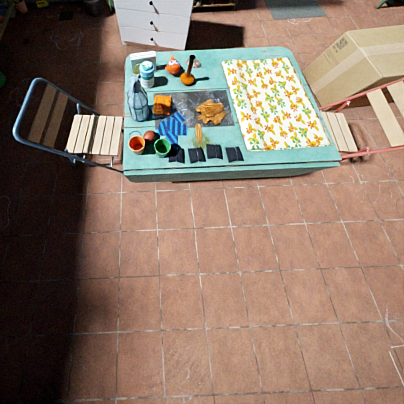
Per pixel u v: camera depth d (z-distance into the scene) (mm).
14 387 1108
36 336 1198
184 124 966
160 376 1114
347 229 1405
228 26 2326
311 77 1898
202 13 2436
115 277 1315
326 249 1357
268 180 1562
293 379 1099
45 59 2164
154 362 1139
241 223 1436
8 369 1139
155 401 1075
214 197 1516
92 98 1931
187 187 1552
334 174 1571
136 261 1350
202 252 1364
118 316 1230
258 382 1096
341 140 1219
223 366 1126
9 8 2211
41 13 2501
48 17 2450
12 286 1305
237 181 1564
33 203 1526
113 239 1410
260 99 1021
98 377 1118
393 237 1378
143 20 1852
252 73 1095
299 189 1528
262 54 1159
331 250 1353
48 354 1163
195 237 1405
